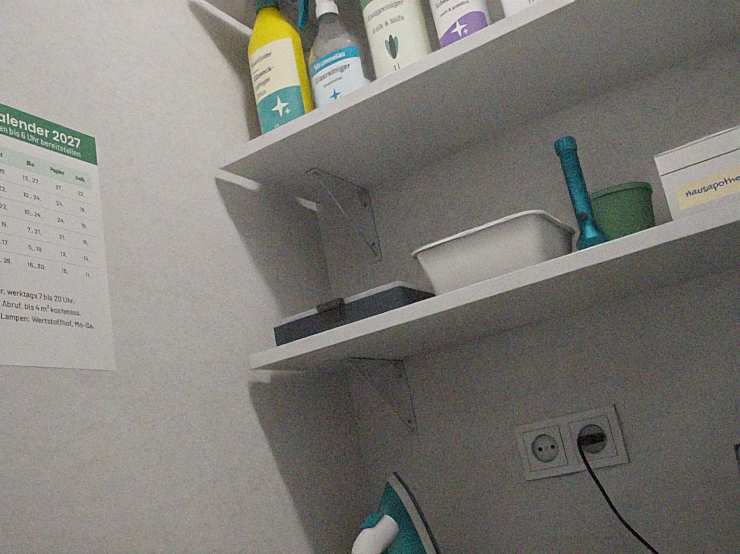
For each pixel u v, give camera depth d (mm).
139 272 956
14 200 827
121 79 1032
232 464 998
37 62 913
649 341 1060
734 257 949
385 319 954
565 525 1089
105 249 919
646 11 929
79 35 987
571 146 917
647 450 1045
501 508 1139
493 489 1149
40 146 879
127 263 943
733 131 807
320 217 1369
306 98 1164
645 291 1065
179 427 938
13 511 724
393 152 1192
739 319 1006
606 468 1069
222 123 1204
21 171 846
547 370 1128
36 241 836
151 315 952
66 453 792
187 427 949
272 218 1246
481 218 1210
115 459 842
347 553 1154
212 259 1085
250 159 1116
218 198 1139
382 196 1308
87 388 838
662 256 858
